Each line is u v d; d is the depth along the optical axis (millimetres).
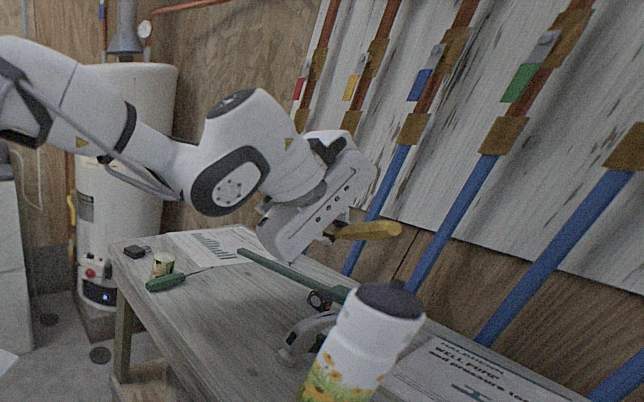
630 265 424
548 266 460
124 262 784
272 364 483
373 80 680
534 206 495
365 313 321
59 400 1356
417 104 578
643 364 398
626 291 439
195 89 1305
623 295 441
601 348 464
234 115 384
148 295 660
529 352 531
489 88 523
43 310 1927
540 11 466
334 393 366
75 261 1498
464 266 594
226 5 1080
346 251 800
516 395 426
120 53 1333
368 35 678
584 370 480
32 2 1346
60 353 1604
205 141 421
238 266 760
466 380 449
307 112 789
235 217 1176
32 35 1400
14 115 366
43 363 1544
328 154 412
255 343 524
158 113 1195
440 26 569
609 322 455
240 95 392
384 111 668
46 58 344
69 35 1443
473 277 584
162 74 1133
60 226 1876
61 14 1397
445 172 589
